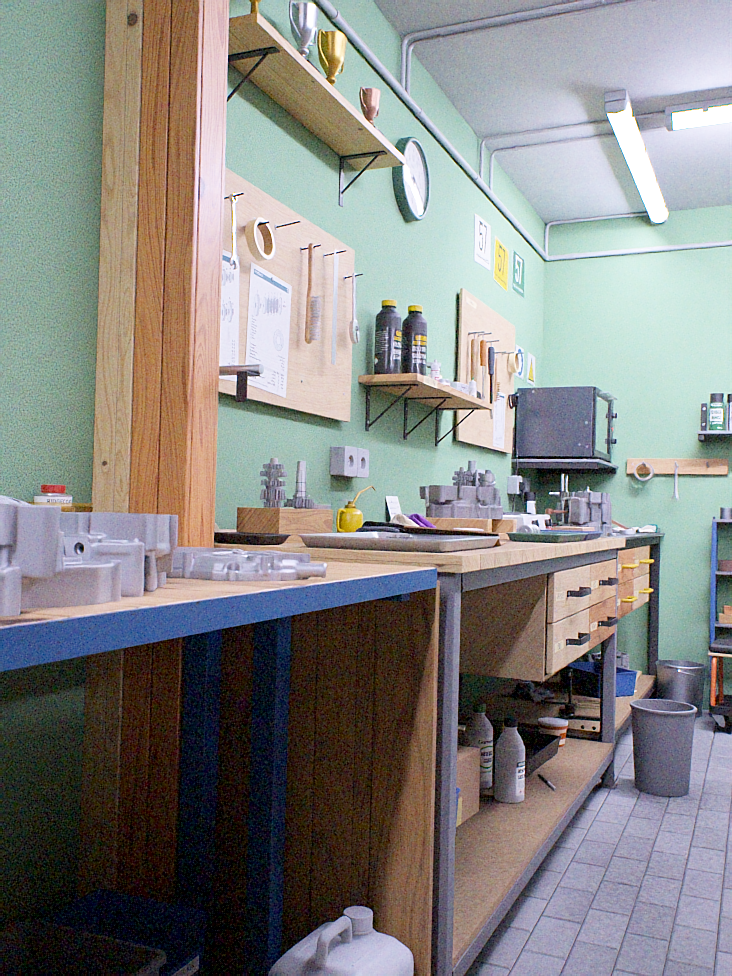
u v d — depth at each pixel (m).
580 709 4.022
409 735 1.673
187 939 1.685
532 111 3.847
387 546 1.788
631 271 5.117
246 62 2.264
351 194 2.924
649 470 5.028
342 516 2.743
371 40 3.045
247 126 2.353
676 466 4.941
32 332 1.690
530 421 4.727
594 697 4.298
